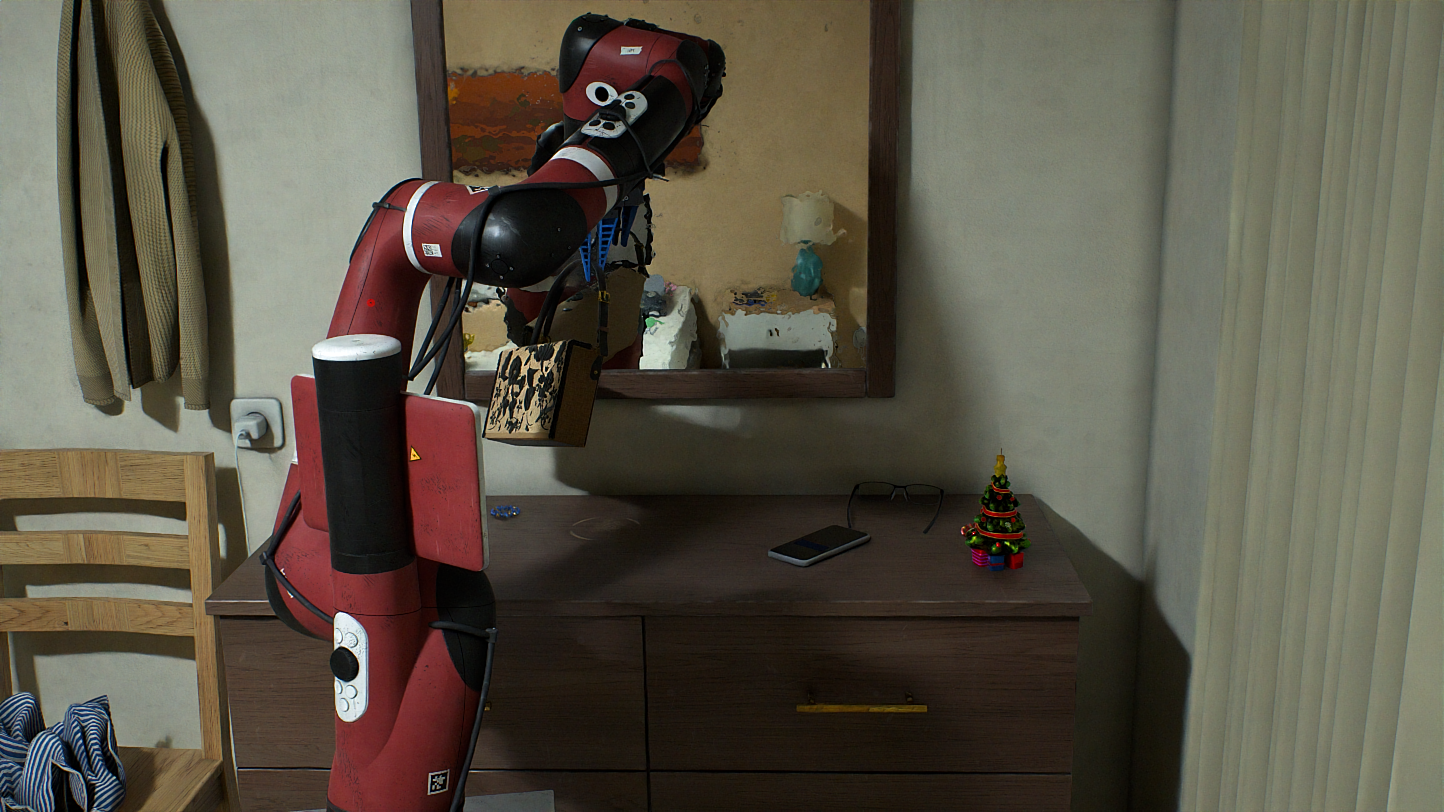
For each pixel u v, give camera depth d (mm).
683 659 1899
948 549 2034
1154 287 2198
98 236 2153
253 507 2356
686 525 2154
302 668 1928
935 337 2233
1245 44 1362
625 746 1935
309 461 1451
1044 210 2177
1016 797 1927
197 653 2289
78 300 2202
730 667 1899
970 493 2294
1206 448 1956
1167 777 2163
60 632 2429
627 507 2242
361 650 1378
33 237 2259
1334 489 1147
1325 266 1167
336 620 1390
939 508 2157
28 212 2249
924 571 1952
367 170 2209
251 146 2208
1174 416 2113
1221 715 1456
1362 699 1118
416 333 2270
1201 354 1977
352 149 2202
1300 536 1223
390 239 1575
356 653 1380
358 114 2188
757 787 1941
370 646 1377
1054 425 2260
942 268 2206
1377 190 1059
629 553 2041
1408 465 1022
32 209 2248
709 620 1883
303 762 1963
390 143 2197
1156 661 2223
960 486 2292
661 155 1700
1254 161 1331
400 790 1398
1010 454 2275
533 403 1976
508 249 1513
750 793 1944
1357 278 1104
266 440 2314
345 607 1377
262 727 1952
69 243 2164
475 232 1513
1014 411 2257
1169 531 2144
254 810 1985
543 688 1919
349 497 1346
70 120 2104
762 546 2059
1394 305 1048
